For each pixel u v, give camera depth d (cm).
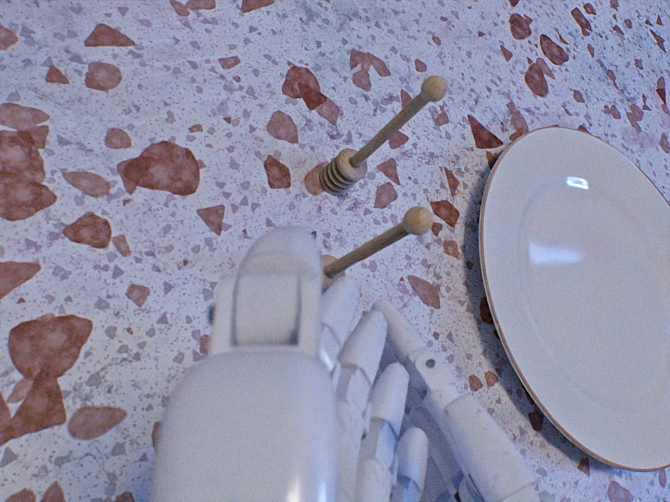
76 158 27.8
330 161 33.9
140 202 28.8
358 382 17.6
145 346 26.7
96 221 27.4
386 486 16.4
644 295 46.2
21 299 24.7
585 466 38.0
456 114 42.8
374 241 25.6
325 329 16.7
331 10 39.8
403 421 24.3
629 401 40.9
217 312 7.6
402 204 37.3
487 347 37.1
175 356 27.2
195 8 34.2
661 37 65.4
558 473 36.7
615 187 47.7
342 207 34.9
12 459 22.7
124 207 28.3
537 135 43.4
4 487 22.3
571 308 41.1
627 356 42.6
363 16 41.3
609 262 45.1
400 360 22.6
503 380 36.8
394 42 42.0
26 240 25.6
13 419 23.2
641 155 54.4
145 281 27.6
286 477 5.3
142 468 25.0
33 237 25.8
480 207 40.9
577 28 56.2
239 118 33.3
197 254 29.4
